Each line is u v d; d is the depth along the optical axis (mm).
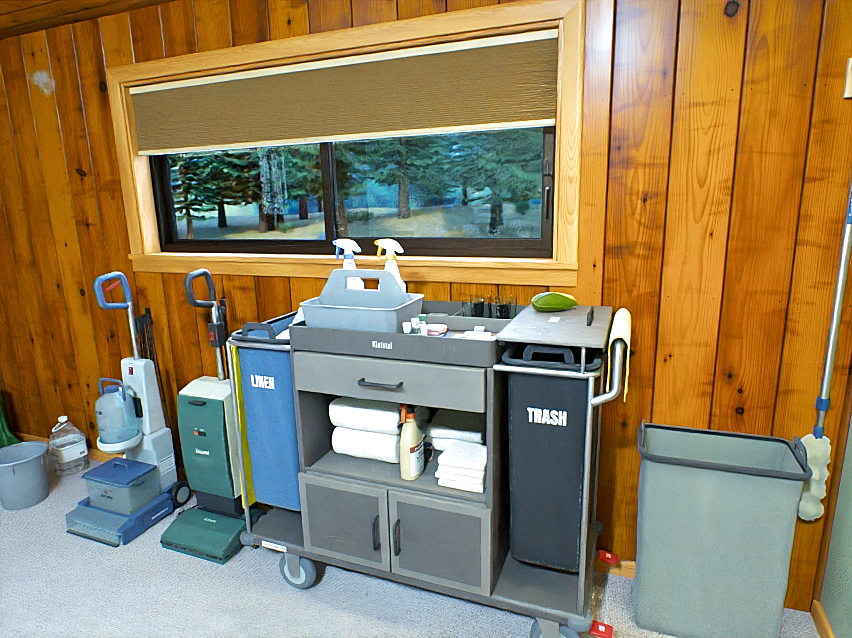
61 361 2884
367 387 1533
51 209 2658
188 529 2158
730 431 1717
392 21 1819
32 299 2863
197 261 2364
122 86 2325
